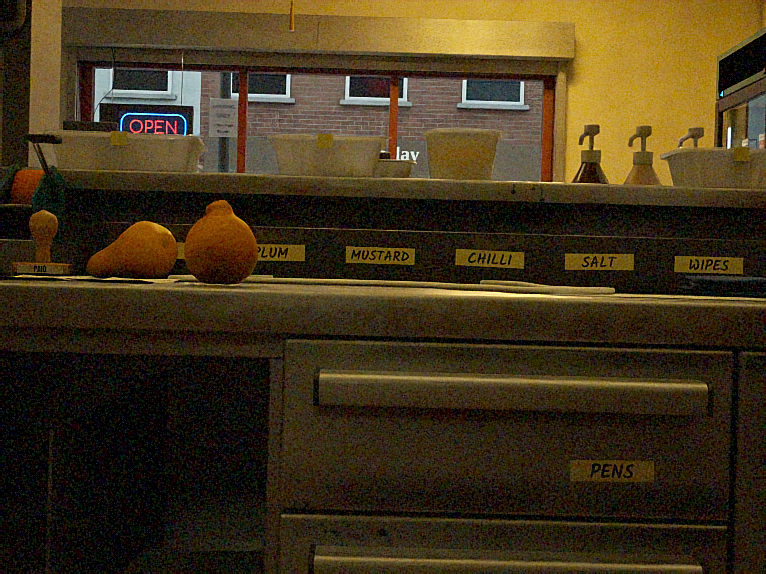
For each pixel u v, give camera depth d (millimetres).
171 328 927
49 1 1702
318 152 1510
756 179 1529
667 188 1461
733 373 949
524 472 932
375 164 1540
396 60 6074
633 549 935
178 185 1453
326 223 1611
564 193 1459
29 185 1363
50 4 1707
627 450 934
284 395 931
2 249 1318
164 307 926
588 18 6122
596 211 1622
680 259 1290
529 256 1289
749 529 936
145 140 1496
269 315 927
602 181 2057
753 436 935
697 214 1627
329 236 1286
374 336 959
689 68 6131
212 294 927
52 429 987
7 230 1359
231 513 1602
